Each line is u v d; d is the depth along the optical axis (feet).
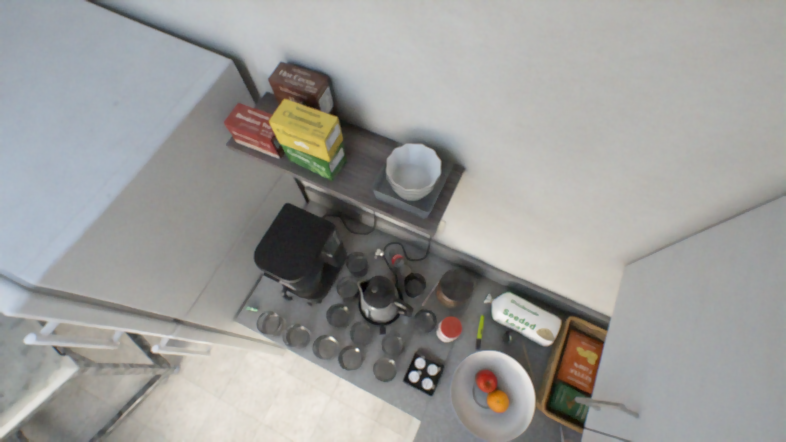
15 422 4.742
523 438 4.041
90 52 2.930
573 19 1.592
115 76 2.834
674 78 1.625
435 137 2.751
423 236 4.648
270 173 4.058
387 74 2.395
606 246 2.983
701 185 2.054
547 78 1.891
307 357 4.421
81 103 2.738
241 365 7.232
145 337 7.488
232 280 4.242
